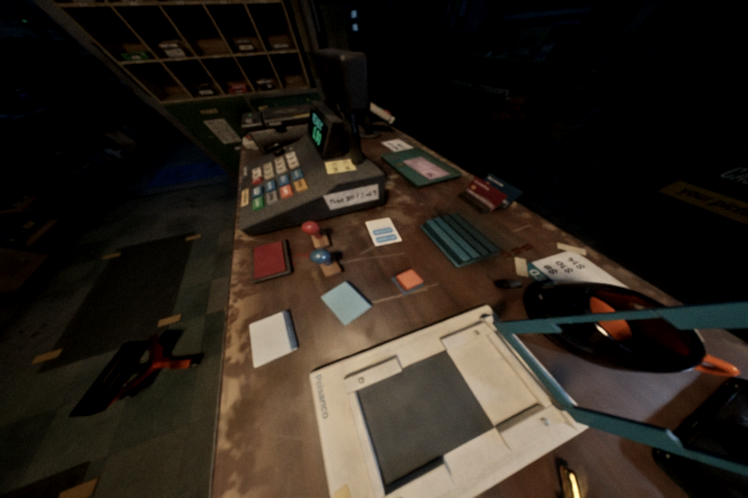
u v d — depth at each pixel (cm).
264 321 20.8
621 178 178.1
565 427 14.9
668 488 13.3
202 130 132.5
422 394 16.4
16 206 137.7
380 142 57.0
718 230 127.9
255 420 16.5
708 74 203.2
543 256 26.9
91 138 234.4
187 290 114.5
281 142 44.6
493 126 209.8
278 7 106.2
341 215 34.7
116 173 223.8
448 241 26.3
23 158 134.8
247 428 16.1
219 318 102.3
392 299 23.4
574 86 168.1
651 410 16.0
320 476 14.2
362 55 14.6
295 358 19.5
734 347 18.8
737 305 8.1
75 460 68.9
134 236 148.7
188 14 99.8
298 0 104.5
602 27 133.0
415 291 24.0
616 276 24.4
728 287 103.5
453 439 14.6
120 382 69.2
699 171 124.7
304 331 21.3
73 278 123.6
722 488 12.7
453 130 277.8
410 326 21.2
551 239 29.0
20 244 130.7
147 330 99.1
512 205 34.8
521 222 31.7
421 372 17.5
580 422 13.7
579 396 16.7
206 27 105.4
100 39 90.2
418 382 17.0
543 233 29.9
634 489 13.3
